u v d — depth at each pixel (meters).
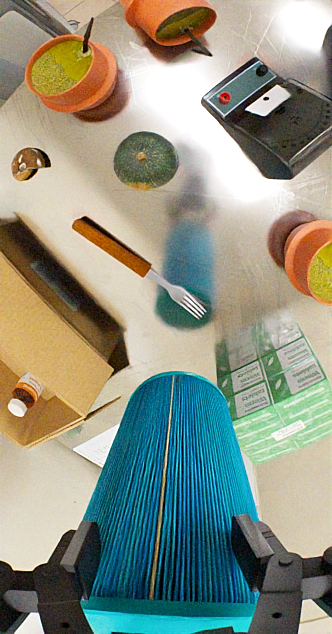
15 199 0.339
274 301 0.386
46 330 0.346
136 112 0.278
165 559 0.083
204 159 0.303
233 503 0.128
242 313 0.400
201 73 0.245
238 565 0.084
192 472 0.146
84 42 0.162
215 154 0.298
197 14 0.167
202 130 0.285
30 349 0.322
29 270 0.393
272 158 0.237
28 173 0.311
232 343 0.426
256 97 0.239
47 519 0.458
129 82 0.257
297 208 0.319
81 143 0.300
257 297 0.385
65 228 0.358
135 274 0.384
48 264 0.386
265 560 0.064
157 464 0.154
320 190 0.303
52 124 0.286
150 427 0.205
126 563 0.083
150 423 0.209
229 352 0.434
